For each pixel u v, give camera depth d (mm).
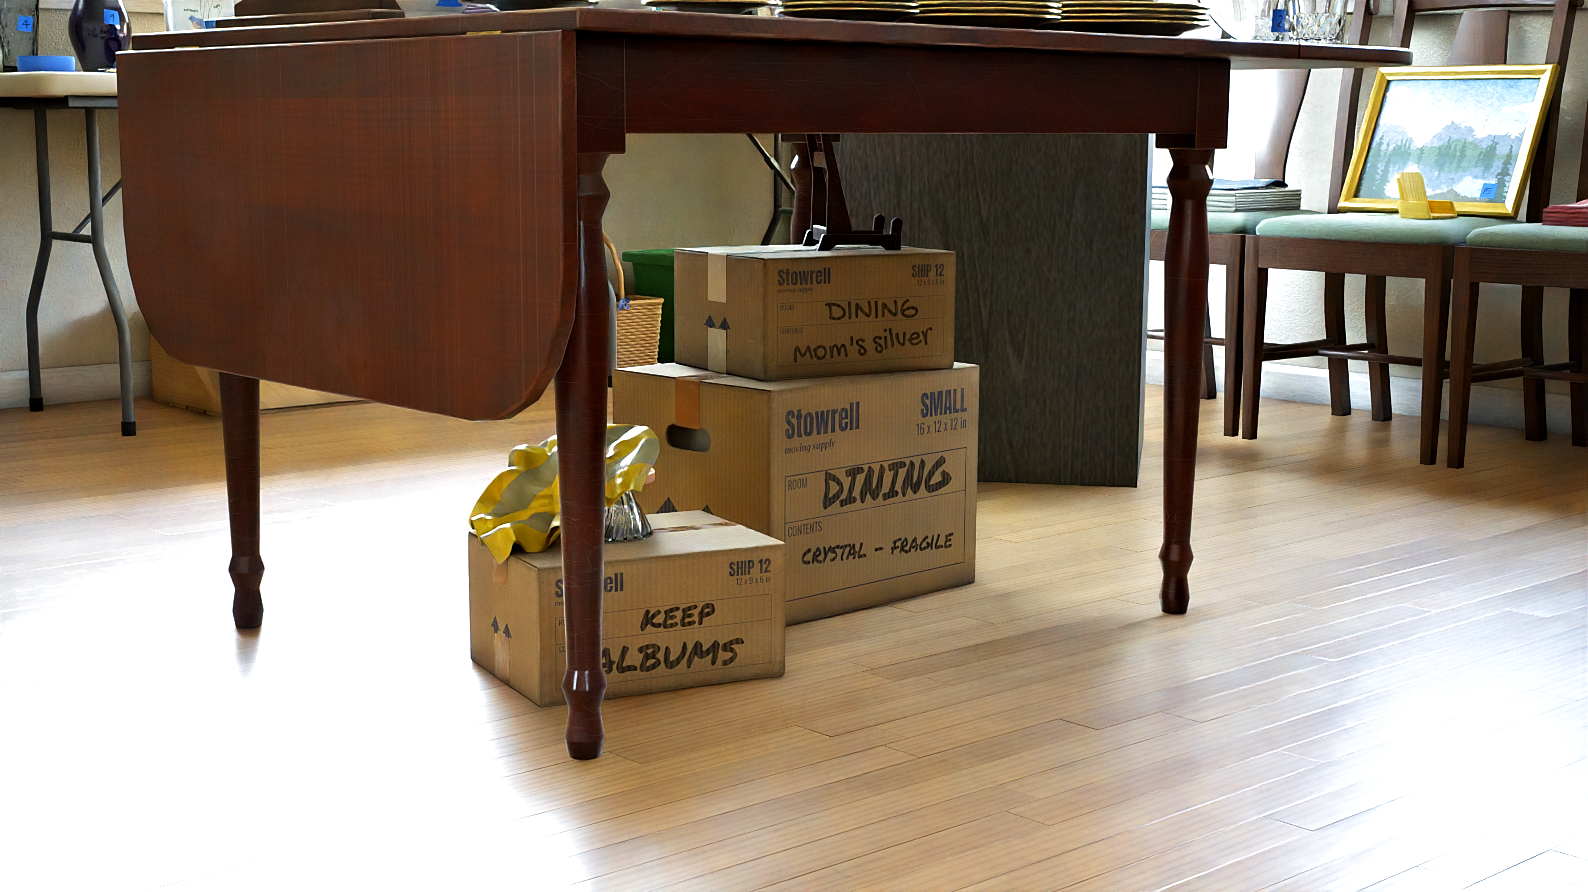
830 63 2216
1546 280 3791
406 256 2124
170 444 4184
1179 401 2730
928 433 2851
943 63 2330
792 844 1889
